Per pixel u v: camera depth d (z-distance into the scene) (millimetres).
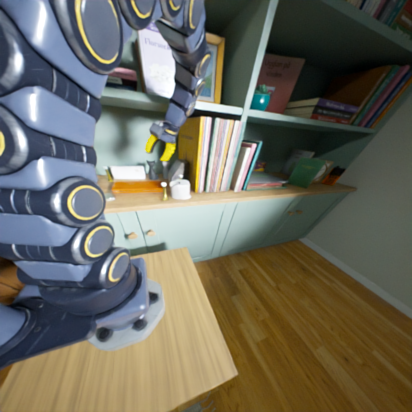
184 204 523
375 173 798
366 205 855
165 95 411
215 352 294
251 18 382
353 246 949
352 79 628
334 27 435
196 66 243
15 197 103
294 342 641
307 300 813
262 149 912
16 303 201
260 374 547
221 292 814
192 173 591
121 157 696
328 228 1066
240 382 525
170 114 357
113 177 696
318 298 828
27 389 236
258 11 360
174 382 255
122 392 241
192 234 698
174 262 482
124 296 211
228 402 484
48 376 250
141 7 105
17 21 72
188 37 180
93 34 89
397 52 523
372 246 864
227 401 486
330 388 529
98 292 169
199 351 293
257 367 563
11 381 242
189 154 580
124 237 570
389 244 799
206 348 298
